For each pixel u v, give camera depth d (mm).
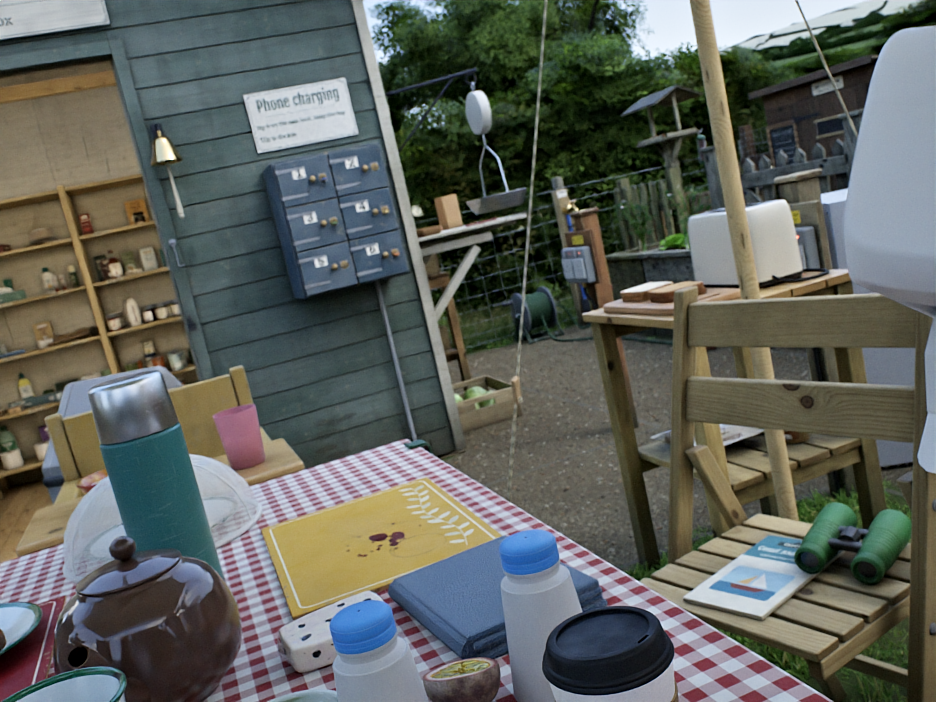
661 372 4740
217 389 1836
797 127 6594
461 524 936
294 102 3678
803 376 4020
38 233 5385
